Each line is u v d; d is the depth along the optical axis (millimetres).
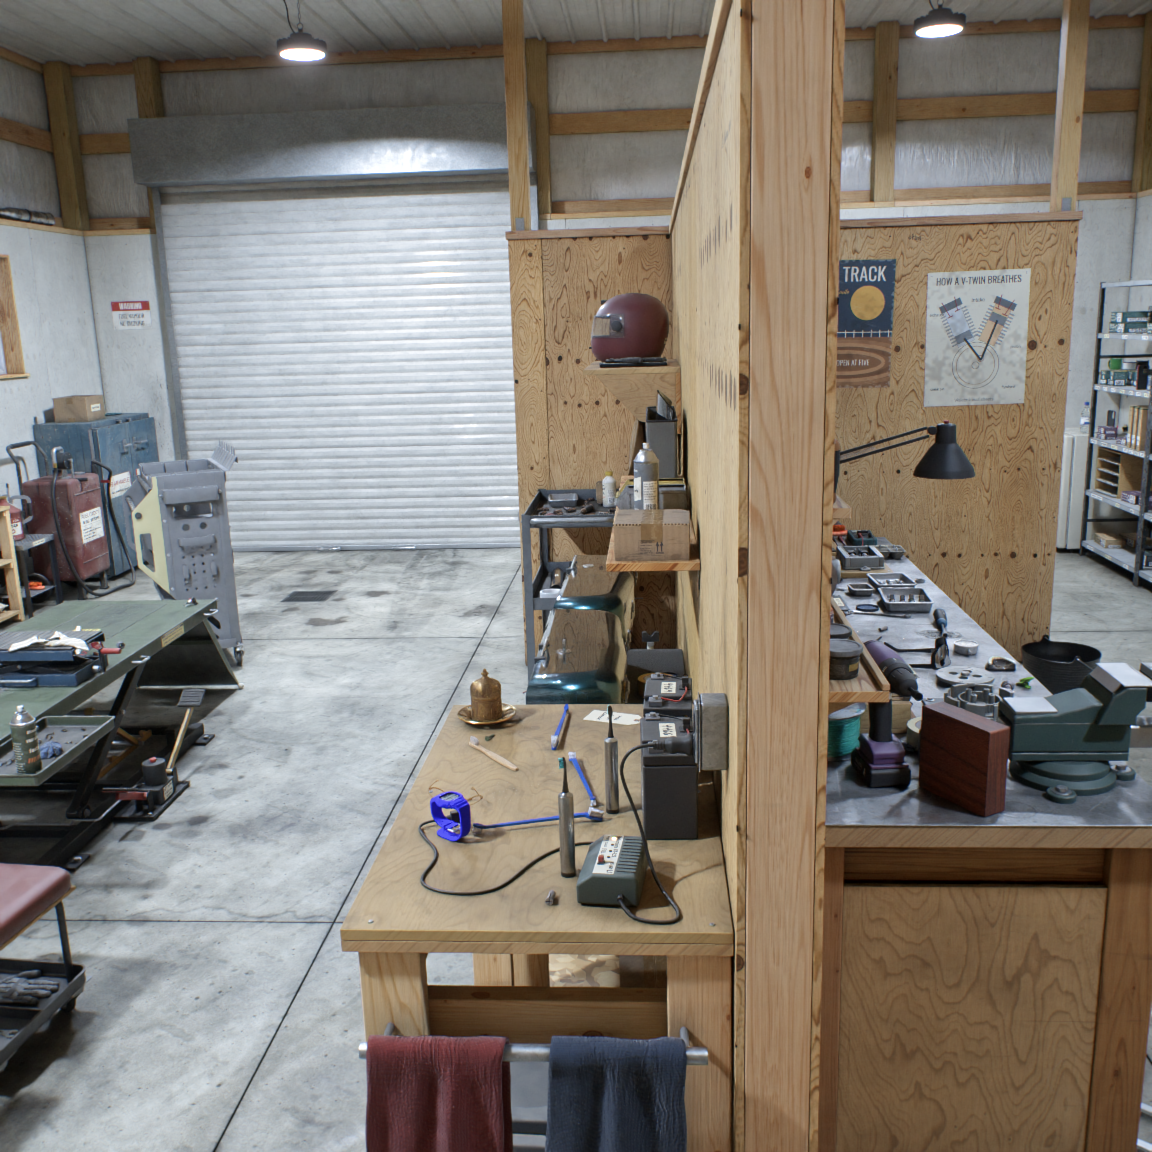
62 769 4481
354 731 4805
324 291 8280
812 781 1426
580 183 8198
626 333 4124
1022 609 5393
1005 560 5343
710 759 1590
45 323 7803
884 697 1744
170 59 8093
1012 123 7921
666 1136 1512
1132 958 1864
